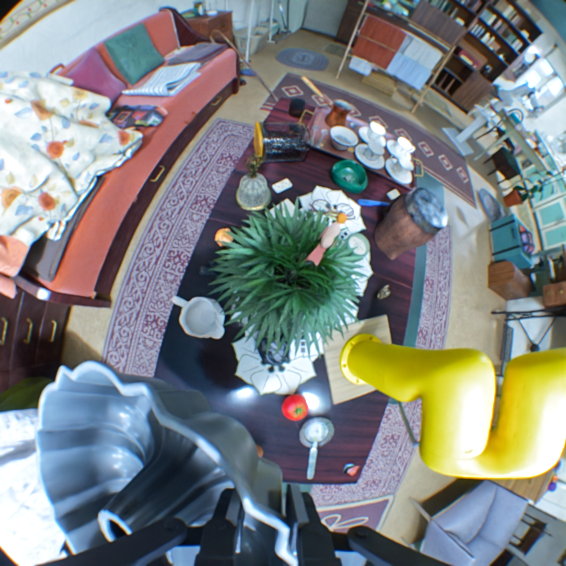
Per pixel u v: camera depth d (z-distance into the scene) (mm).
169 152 945
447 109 2053
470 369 159
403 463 990
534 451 83
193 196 1056
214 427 97
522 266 1271
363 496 902
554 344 856
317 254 268
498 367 1303
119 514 53
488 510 552
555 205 1641
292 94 1381
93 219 585
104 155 489
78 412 110
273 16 1537
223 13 707
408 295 514
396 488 944
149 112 632
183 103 783
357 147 560
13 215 227
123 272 915
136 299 903
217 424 104
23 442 166
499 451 118
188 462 125
